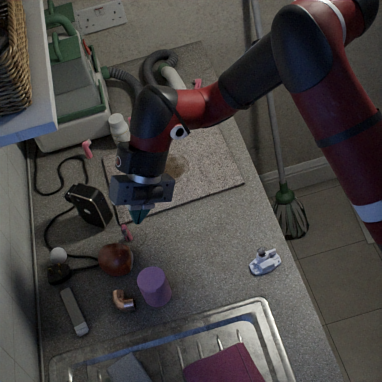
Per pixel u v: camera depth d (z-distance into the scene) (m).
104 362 1.328
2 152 1.568
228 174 1.596
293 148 2.513
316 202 2.622
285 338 1.284
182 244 1.490
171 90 1.202
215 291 1.388
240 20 1.993
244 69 1.136
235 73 1.161
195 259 1.454
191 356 1.300
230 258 1.438
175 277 1.432
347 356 2.161
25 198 1.659
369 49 2.209
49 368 1.333
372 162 0.868
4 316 1.227
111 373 1.269
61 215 1.622
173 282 1.424
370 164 0.869
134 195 1.243
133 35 1.945
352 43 2.171
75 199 1.509
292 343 1.274
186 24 1.958
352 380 2.103
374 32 2.156
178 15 1.927
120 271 1.441
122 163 1.215
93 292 1.446
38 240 1.580
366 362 2.135
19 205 1.579
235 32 2.024
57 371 1.327
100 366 1.323
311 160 2.591
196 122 1.243
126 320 1.381
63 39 1.627
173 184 1.297
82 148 1.776
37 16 1.178
